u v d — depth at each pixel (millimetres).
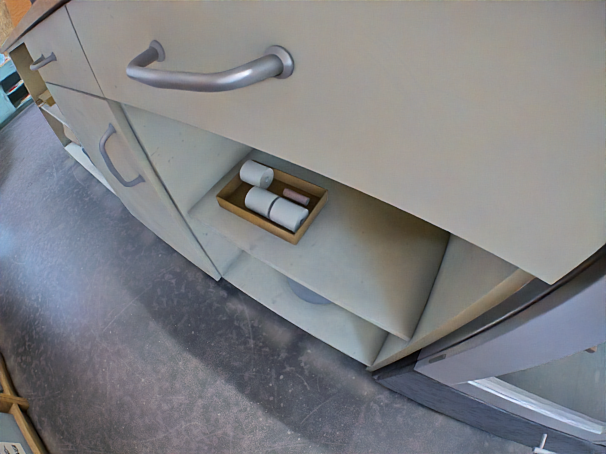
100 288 915
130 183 464
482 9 66
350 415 667
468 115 102
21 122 2137
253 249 521
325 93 138
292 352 788
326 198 567
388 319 431
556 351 156
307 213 529
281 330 830
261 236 537
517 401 281
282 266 498
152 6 143
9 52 761
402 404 673
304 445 620
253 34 130
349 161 167
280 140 188
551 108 75
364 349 695
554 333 145
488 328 224
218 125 215
